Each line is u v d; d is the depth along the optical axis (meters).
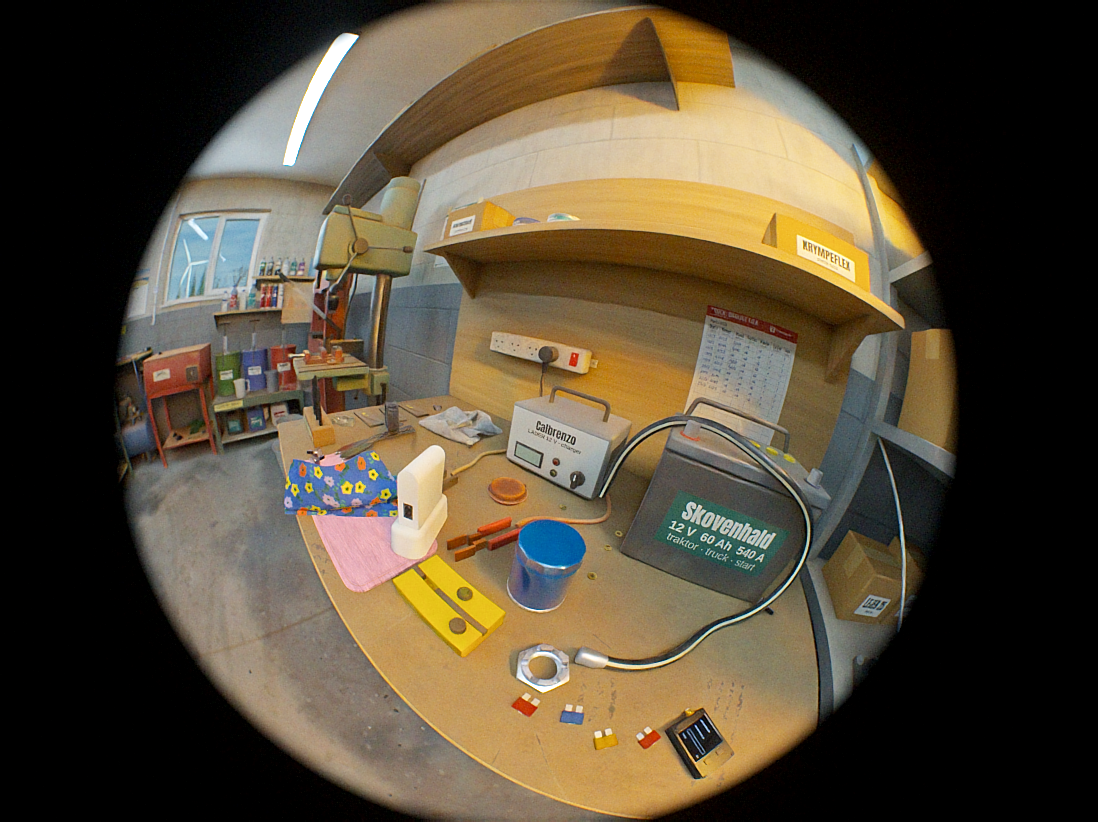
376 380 0.901
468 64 0.257
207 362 0.885
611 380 0.559
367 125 0.698
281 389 1.576
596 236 0.373
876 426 0.185
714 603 0.220
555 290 0.596
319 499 0.243
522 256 0.586
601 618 0.214
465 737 0.075
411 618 0.175
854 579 0.131
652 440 0.526
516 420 0.486
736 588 0.220
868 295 0.112
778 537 0.189
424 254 0.907
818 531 0.295
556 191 0.533
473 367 0.794
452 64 0.359
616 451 0.452
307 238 1.473
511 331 0.690
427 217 0.876
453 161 0.748
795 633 0.127
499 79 0.350
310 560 0.805
